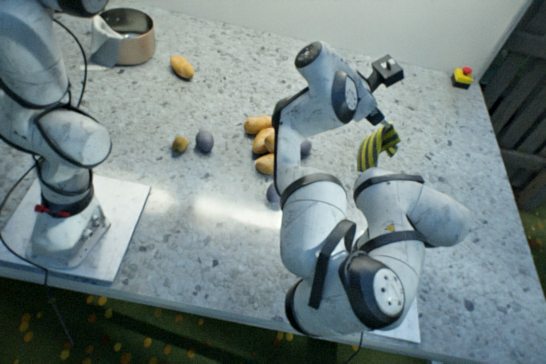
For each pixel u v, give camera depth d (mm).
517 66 2125
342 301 670
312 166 1472
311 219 707
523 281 1313
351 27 1882
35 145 891
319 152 1520
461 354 1132
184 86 1624
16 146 921
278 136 911
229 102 1608
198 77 1671
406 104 1780
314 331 735
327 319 696
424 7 1775
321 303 699
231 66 1748
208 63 1736
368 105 941
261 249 1234
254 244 1240
